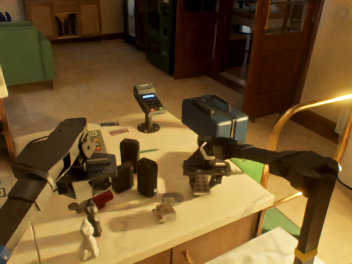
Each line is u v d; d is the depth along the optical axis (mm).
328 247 1838
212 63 4491
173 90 3977
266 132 3071
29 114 3230
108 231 886
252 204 1008
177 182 1093
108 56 5245
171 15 4088
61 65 4720
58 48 5582
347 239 1898
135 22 5527
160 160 1210
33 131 2921
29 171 459
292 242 1009
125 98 3693
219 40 4377
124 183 1027
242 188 1077
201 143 1003
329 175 603
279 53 3098
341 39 2907
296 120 3333
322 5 2989
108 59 5090
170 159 1219
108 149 1266
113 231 886
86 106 3455
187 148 1295
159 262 918
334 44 2976
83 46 5770
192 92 3940
